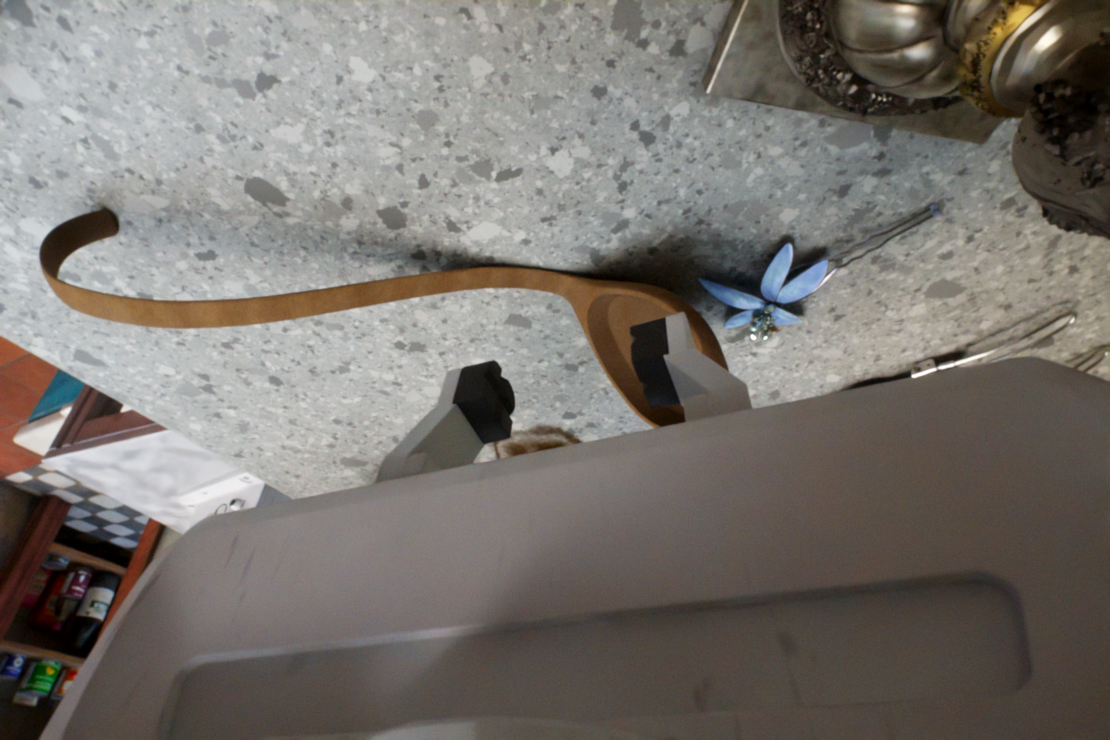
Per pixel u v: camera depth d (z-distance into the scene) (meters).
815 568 0.093
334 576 0.128
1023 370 0.104
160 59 0.242
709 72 0.240
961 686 0.078
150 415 0.429
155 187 0.286
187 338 0.367
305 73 0.246
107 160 0.276
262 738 0.107
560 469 0.126
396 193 0.289
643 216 0.299
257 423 0.436
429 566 0.121
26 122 0.262
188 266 0.324
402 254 0.318
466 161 0.276
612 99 0.254
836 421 0.110
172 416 0.430
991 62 0.165
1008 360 0.107
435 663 0.108
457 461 0.173
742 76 0.236
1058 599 0.079
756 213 0.298
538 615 0.105
